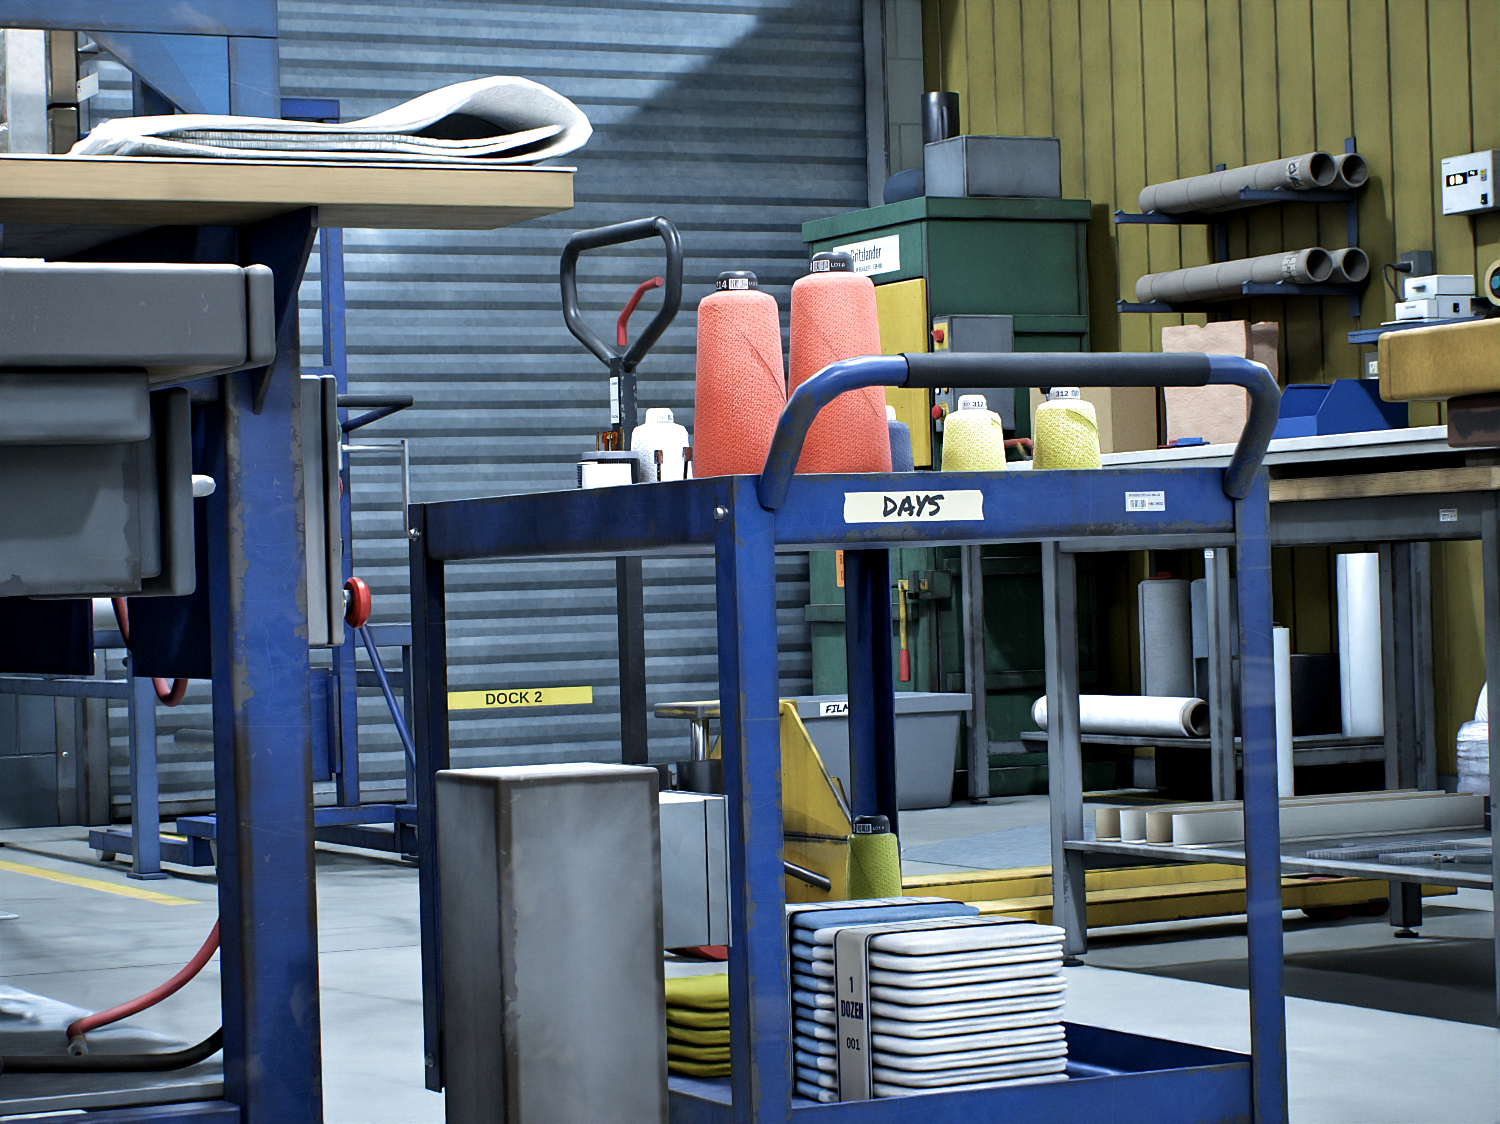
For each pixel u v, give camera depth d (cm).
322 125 260.5
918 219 1034.9
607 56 1106.6
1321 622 972.9
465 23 1086.7
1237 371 303.0
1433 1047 475.4
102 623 926.0
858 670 377.4
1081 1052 343.0
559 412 1095.3
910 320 1035.9
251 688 273.6
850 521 296.9
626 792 252.9
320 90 1066.4
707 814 256.5
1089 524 306.9
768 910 292.8
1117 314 1059.2
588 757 1094.4
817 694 1091.0
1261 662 313.8
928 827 919.6
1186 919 626.4
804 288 304.4
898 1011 302.8
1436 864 508.9
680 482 301.6
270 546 274.4
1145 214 997.0
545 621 1090.8
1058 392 315.4
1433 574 928.9
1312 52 970.5
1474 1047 474.2
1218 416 956.5
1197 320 1022.1
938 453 1031.8
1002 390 1026.8
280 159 259.7
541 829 250.0
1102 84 1063.3
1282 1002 314.1
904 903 333.3
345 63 1069.9
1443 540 602.7
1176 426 965.1
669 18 1116.8
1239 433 952.7
